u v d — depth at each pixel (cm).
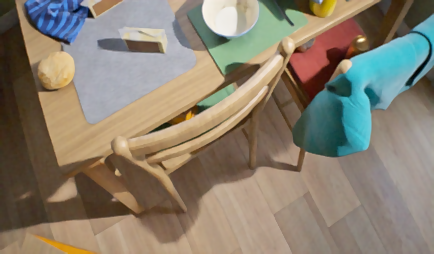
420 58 85.8
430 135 166.4
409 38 86.1
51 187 166.9
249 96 86.1
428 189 158.0
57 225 160.9
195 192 163.5
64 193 165.7
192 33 101.8
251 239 155.8
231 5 101.2
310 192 161.0
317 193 160.7
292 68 129.3
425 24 86.7
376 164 163.4
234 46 99.3
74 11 106.2
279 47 85.7
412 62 83.6
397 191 158.8
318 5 97.9
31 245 86.7
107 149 92.0
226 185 163.9
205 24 102.0
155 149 84.3
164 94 96.1
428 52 86.1
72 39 103.0
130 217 161.1
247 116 126.4
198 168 166.9
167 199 163.0
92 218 161.5
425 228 152.4
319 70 128.0
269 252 153.6
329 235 154.5
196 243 156.2
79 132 93.8
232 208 160.5
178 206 152.0
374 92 87.7
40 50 102.9
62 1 103.2
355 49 118.0
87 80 98.4
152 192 164.3
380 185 160.2
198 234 157.5
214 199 162.1
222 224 158.4
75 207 163.4
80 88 97.7
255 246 154.7
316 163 165.1
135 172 167.6
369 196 158.9
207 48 99.7
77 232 159.6
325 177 162.8
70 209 163.2
